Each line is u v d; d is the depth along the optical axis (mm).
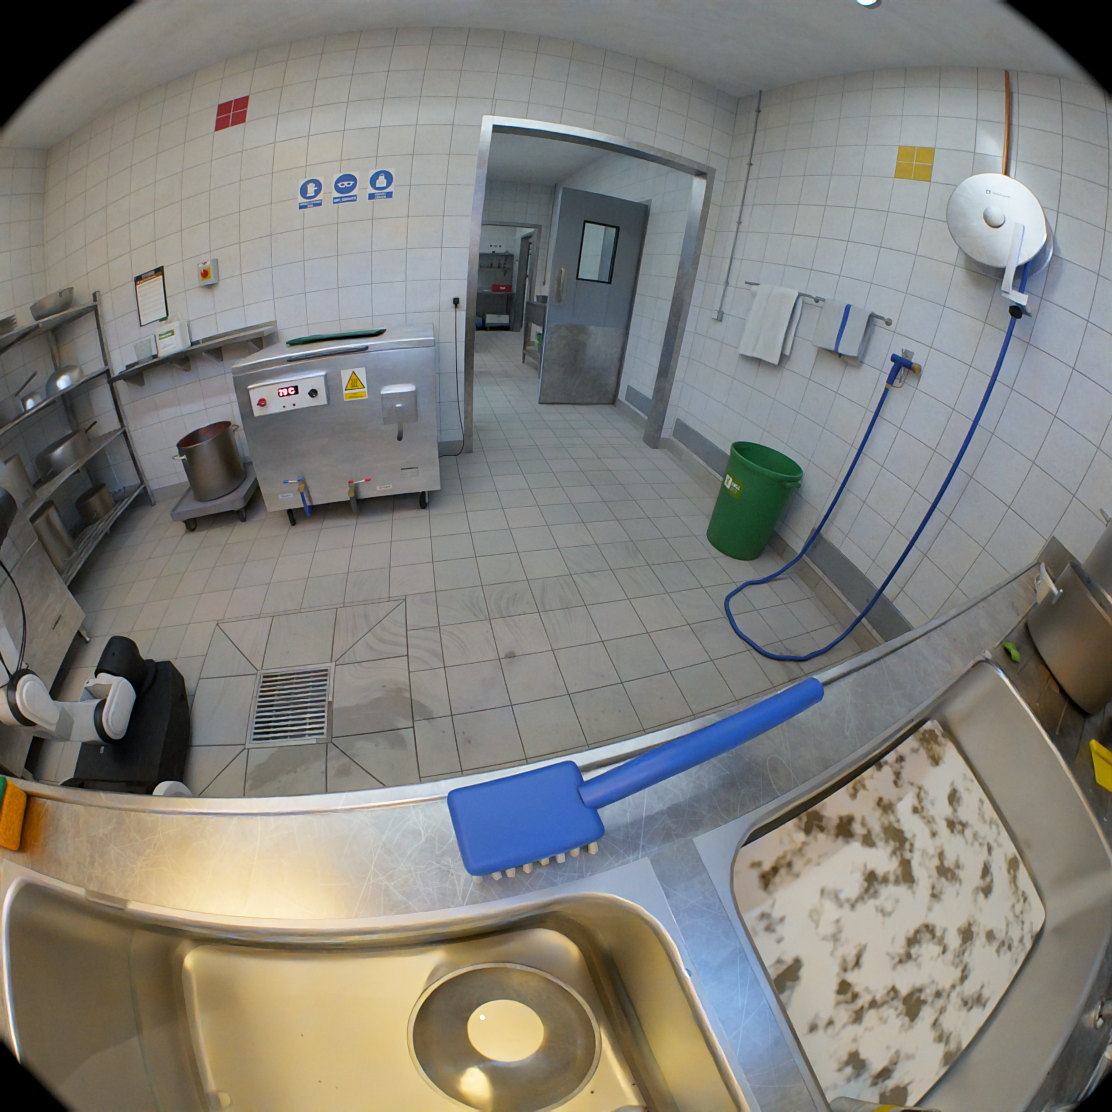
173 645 1193
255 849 186
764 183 1444
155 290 1105
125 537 1620
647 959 215
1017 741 349
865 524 1587
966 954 202
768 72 810
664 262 2585
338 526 1914
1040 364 620
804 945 271
